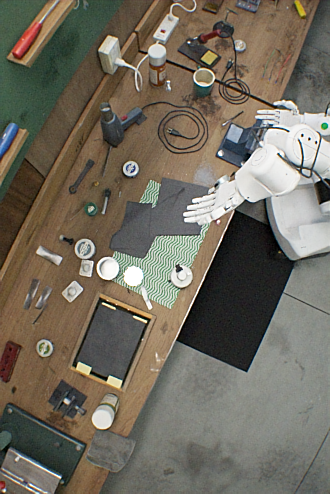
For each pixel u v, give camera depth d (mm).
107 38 1060
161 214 1266
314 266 2130
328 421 2009
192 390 2043
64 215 1275
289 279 2121
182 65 1350
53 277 1248
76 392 1193
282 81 1342
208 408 2029
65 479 1123
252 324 2086
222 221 1271
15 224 1106
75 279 1247
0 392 1196
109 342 1192
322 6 2382
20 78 751
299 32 1375
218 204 796
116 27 1101
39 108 898
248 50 1360
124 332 1196
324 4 2386
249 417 2020
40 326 1227
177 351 2072
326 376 2046
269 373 2053
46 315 1232
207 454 1992
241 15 1384
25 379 1203
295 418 2015
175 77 1343
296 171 695
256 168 676
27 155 985
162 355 1215
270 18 1384
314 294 2109
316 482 1956
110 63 1108
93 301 1220
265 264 2130
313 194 1875
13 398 1194
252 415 2021
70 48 885
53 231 1268
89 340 1192
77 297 1240
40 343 1190
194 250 1258
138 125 1317
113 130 1188
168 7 1389
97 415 999
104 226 1270
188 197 1278
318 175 683
